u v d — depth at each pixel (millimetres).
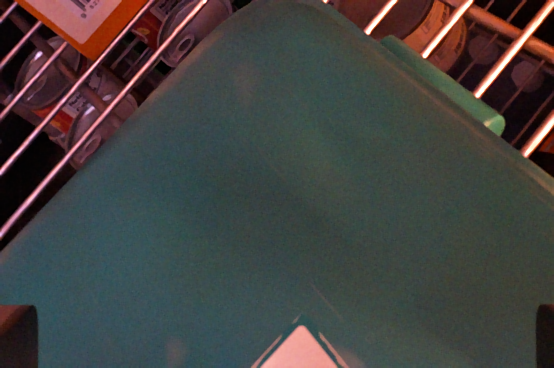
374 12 790
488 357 166
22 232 246
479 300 172
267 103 223
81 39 390
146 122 240
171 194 223
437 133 197
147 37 926
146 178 230
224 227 210
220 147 223
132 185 231
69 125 910
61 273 228
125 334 209
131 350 206
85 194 238
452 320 173
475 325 170
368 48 223
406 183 193
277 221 204
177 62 825
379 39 772
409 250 185
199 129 230
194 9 385
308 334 185
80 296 221
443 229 183
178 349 200
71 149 378
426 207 188
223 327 197
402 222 189
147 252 218
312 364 181
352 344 180
